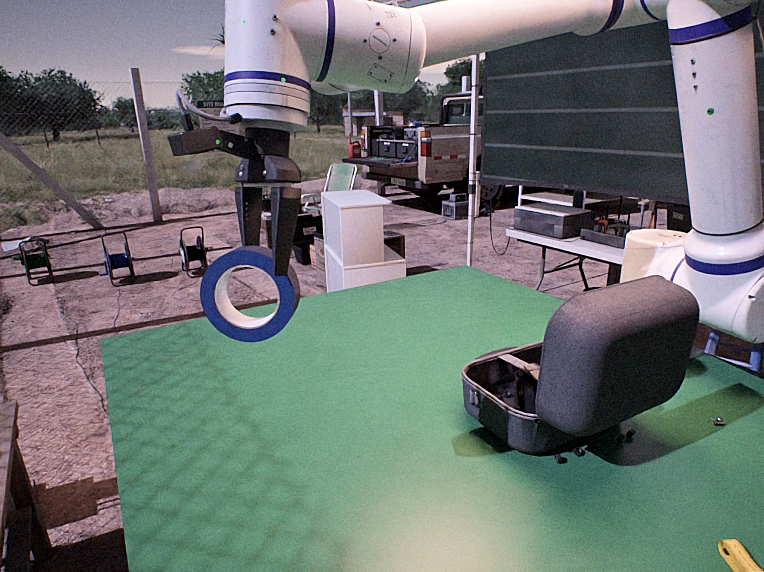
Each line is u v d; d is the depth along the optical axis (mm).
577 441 916
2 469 1273
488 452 893
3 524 1107
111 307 4171
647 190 2351
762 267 917
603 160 2533
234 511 767
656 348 762
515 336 1357
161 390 1118
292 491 808
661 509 752
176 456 896
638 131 2344
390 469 855
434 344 1319
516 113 2937
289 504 780
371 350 1293
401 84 632
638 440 914
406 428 967
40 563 1720
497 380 1054
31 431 2494
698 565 654
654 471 833
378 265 3089
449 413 1013
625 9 837
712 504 757
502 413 874
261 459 885
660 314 746
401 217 7621
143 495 802
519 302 1600
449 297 1656
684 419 973
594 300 737
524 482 817
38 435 2461
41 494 2063
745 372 1141
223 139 554
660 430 941
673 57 831
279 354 1280
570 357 716
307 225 5516
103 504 2009
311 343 1339
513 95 2929
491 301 1613
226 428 976
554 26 818
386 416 1007
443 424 977
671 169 2253
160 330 1439
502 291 1702
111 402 1072
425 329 1413
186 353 1294
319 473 848
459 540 707
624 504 764
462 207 7725
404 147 7720
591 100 2524
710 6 740
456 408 1030
